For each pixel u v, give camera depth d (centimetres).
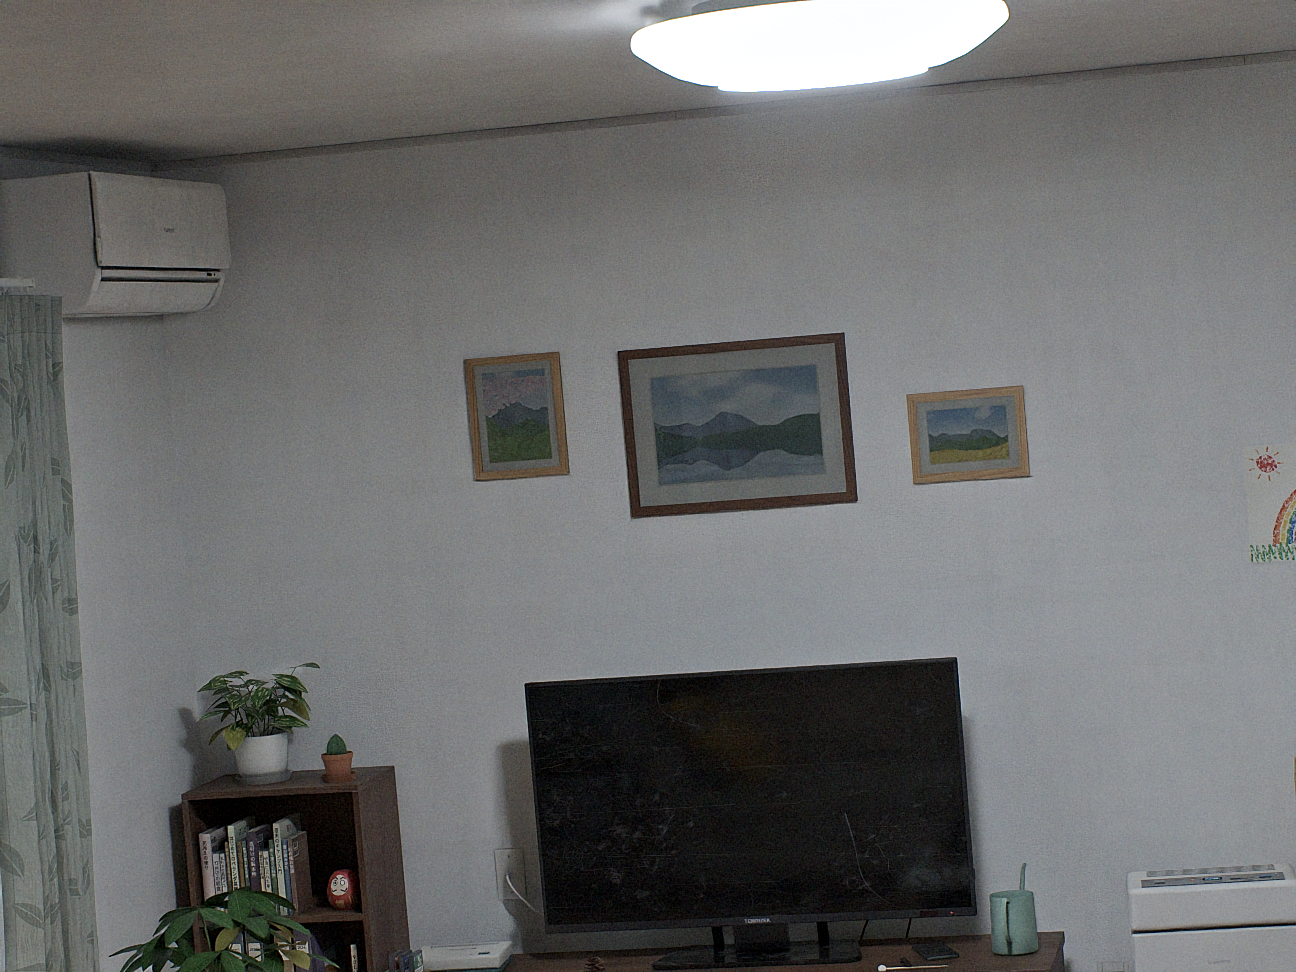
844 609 722.9
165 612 740.3
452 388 738.9
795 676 699.1
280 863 724.1
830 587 723.3
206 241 716.7
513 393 734.5
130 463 725.1
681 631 731.2
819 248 718.9
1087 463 709.4
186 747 747.5
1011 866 718.7
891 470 718.7
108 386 715.1
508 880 737.8
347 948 750.6
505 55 557.2
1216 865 709.0
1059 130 706.1
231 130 674.0
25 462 624.0
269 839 734.2
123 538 717.5
